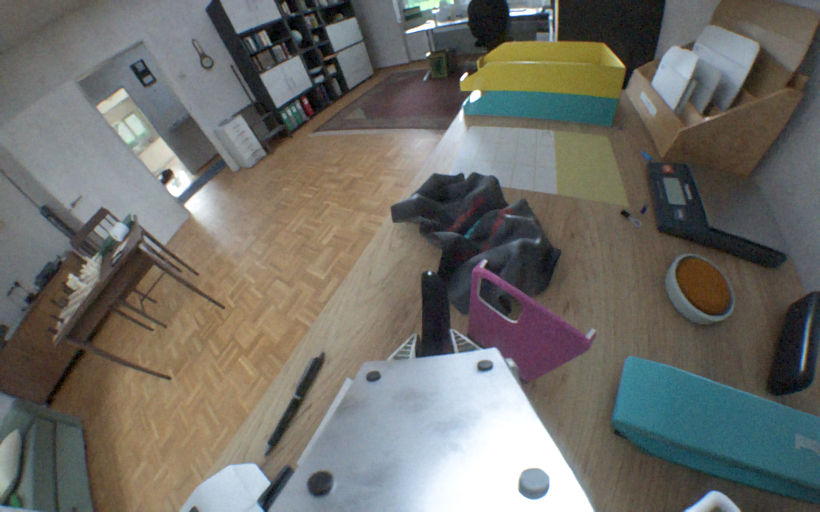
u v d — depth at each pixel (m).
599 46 0.405
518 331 0.128
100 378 1.226
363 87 3.903
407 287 0.293
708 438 0.055
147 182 2.091
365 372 0.090
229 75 2.591
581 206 0.281
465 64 3.293
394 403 0.065
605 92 0.331
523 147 0.403
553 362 0.113
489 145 0.438
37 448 0.474
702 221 0.168
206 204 2.641
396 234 0.359
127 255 0.839
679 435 0.067
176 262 1.970
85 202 1.527
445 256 0.248
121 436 0.855
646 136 0.317
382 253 0.342
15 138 0.889
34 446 0.469
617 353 0.160
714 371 0.101
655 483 0.078
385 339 0.256
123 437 0.850
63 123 1.242
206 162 4.020
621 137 0.338
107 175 1.698
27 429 0.543
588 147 0.350
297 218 1.762
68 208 1.396
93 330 1.575
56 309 1.255
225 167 3.386
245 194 2.392
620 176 0.286
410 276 0.303
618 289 0.197
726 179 0.169
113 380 1.182
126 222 1.111
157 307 1.601
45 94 1.080
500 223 0.273
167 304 1.583
